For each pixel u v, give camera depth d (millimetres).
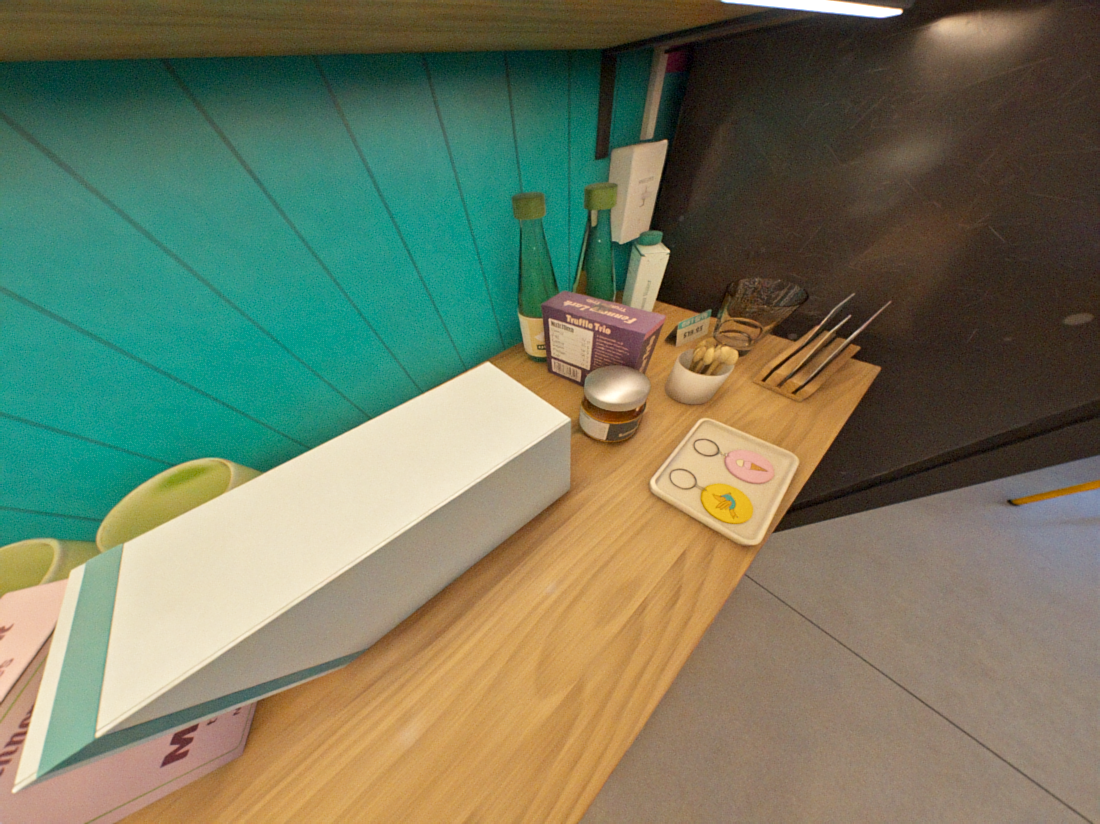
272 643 118
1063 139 225
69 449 210
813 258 372
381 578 143
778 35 281
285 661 137
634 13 166
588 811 644
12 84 127
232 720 179
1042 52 210
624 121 335
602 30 197
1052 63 210
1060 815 592
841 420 312
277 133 181
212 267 199
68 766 89
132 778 136
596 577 229
